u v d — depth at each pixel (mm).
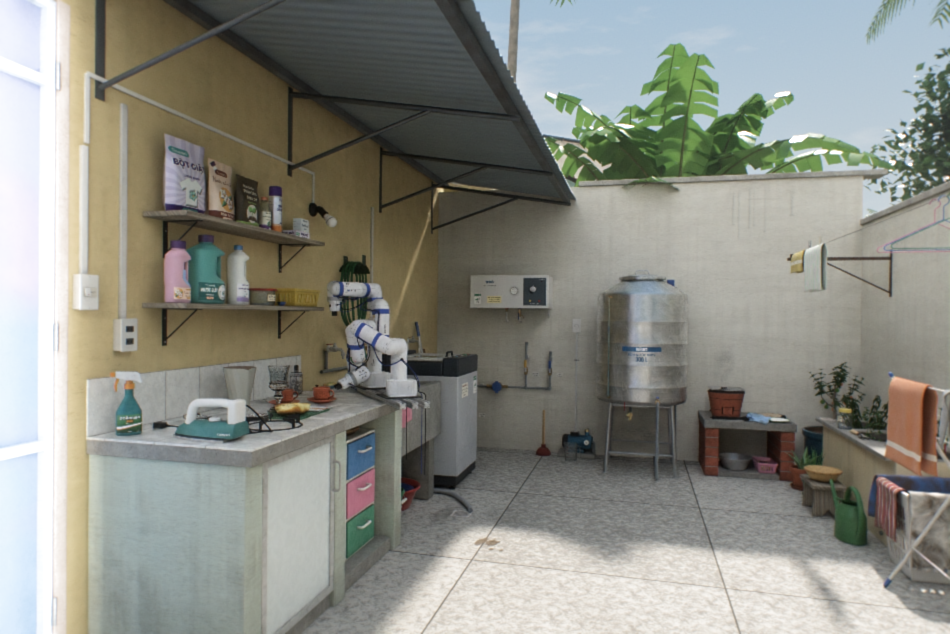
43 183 2028
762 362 5282
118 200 2301
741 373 5324
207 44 2762
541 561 3167
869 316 4912
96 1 2191
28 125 1993
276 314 3319
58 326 2055
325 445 2571
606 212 5597
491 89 2969
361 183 4315
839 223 5132
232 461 2029
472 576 2976
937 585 2936
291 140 3430
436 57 2653
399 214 5010
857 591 2861
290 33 2709
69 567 2121
